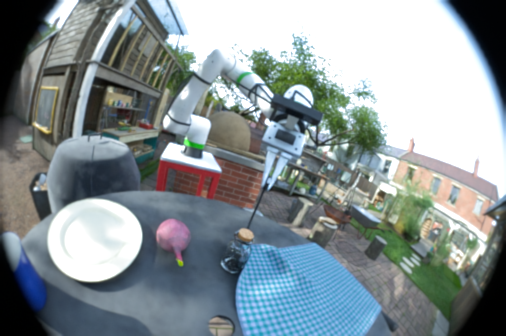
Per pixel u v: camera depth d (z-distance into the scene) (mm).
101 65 769
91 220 187
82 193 303
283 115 375
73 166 276
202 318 153
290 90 428
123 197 326
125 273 155
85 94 741
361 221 2796
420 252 2518
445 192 4712
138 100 2180
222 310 181
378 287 1209
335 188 6548
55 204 208
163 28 1906
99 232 181
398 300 872
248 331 152
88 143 384
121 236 214
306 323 181
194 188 1793
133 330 76
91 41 420
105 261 142
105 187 399
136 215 299
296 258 389
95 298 76
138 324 90
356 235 2900
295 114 316
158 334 93
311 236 2007
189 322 137
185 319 139
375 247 1955
